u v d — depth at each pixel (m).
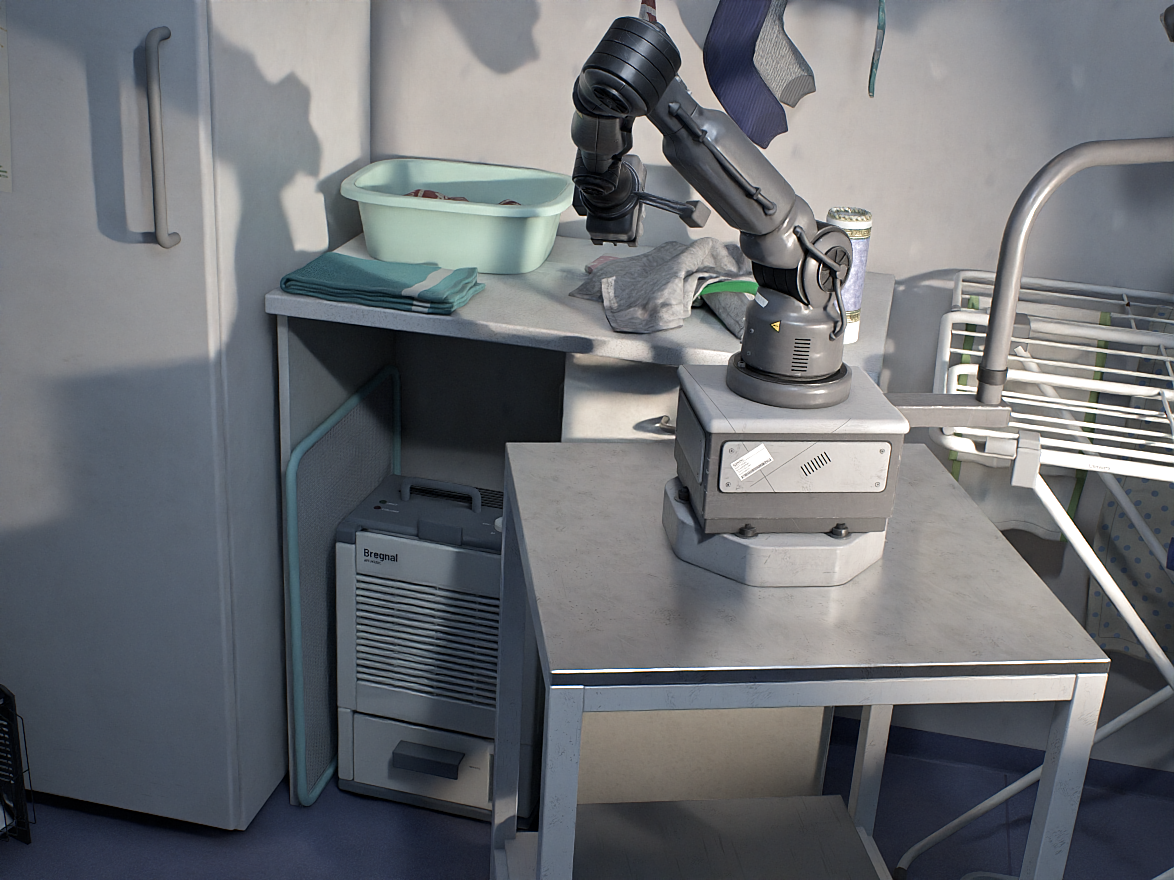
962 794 2.575
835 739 2.692
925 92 2.252
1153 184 2.228
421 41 2.395
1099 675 1.434
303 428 2.232
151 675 2.210
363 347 2.438
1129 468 1.599
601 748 2.241
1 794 2.185
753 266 1.513
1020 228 1.489
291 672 2.342
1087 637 1.467
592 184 1.600
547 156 2.419
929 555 1.617
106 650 2.212
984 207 2.295
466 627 2.280
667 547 1.598
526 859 2.002
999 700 1.431
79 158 1.926
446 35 2.383
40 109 1.913
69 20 1.859
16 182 1.959
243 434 2.122
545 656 1.394
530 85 2.382
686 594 1.502
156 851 2.310
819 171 2.331
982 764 2.645
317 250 2.295
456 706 2.337
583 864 1.841
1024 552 2.485
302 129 2.176
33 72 1.896
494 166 2.398
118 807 2.324
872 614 1.485
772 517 1.523
